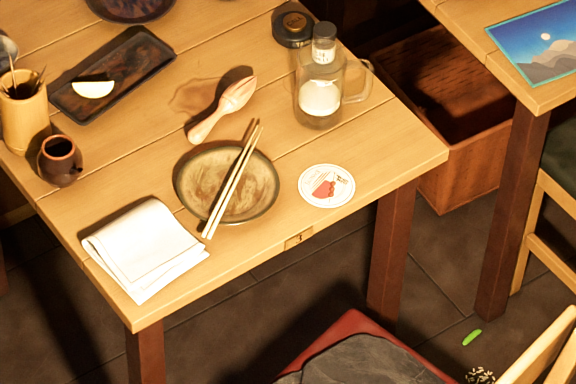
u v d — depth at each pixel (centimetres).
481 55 272.4
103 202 248.1
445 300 324.6
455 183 330.7
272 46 270.6
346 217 337.4
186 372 311.7
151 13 273.2
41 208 247.1
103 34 271.2
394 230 271.5
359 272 328.4
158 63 266.0
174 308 238.2
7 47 266.1
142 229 242.4
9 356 312.8
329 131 259.2
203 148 255.7
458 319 321.7
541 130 277.2
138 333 243.3
